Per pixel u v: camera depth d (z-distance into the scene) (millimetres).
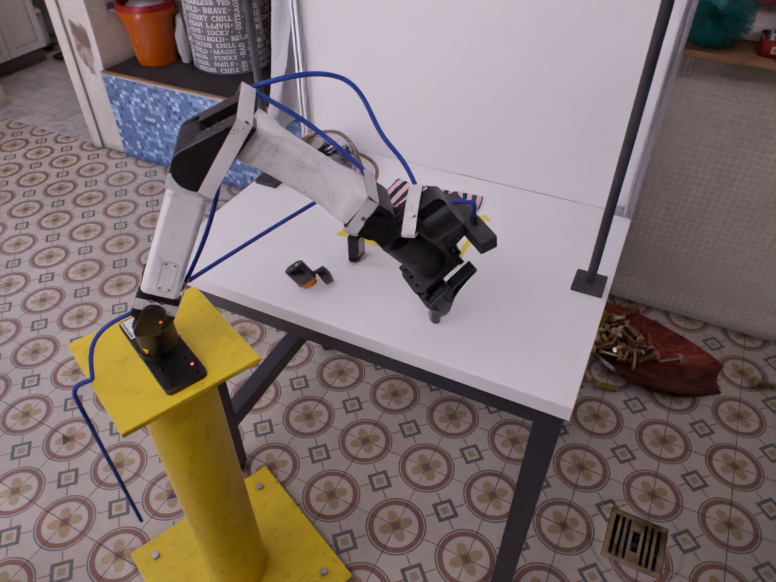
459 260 960
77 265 2458
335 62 1465
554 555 1547
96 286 2358
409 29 1332
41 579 1502
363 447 1798
